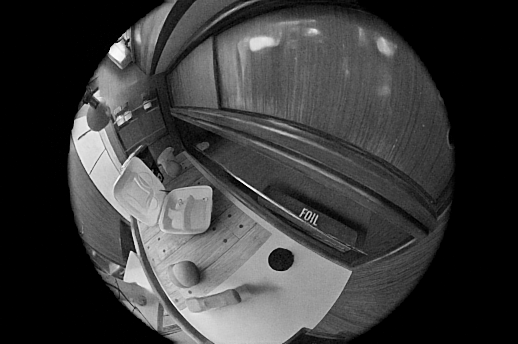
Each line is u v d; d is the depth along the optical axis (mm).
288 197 344
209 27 87
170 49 152
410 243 51
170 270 160
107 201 502
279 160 164
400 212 69
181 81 296
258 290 198
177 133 564
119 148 310
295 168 152
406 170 73
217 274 226
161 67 265
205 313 123
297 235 273
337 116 116
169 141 567
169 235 291
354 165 96
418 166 56
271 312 146
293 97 140
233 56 148
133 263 239
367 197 98
